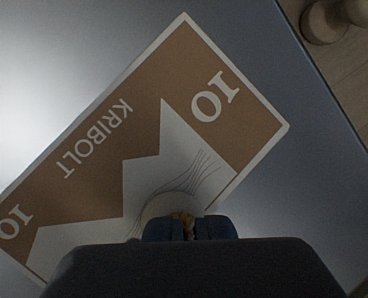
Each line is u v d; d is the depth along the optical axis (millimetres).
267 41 186
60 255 162
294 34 190
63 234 162
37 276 160
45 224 160
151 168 170
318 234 198
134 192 169
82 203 163
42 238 160
